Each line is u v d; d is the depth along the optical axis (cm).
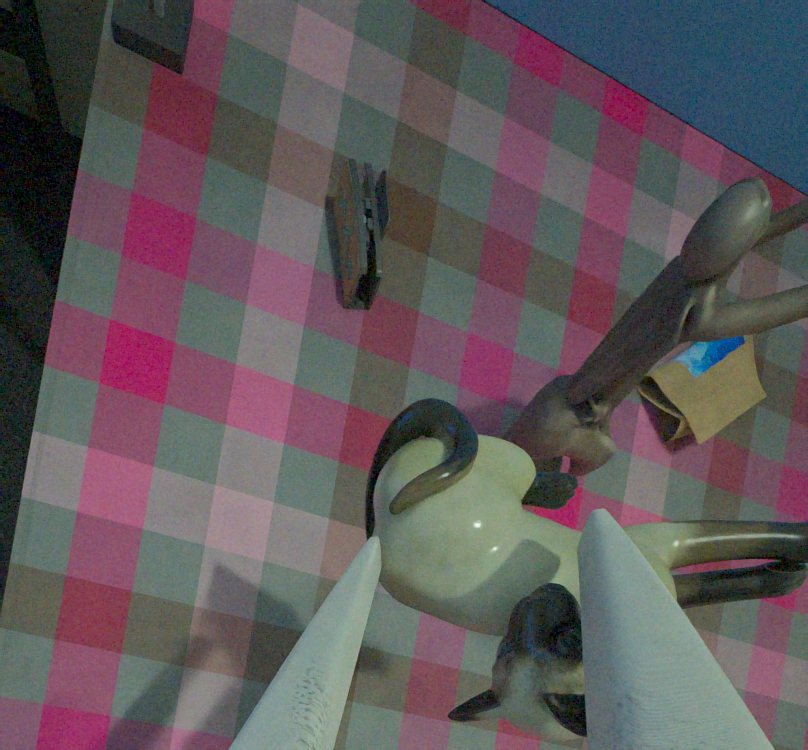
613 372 28.1
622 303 42.8
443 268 38.9
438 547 15.8
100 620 34.0
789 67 39.5
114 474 33.9
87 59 90.0
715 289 23.2
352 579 15.4
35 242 100.3
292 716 12.2
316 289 36.7
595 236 42.0
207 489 35.4
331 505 37.5
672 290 24.4
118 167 33.3
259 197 35.5
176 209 34.2
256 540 36.3
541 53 40.2
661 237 43.5
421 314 38.6
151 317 34.1
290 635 37.1
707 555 15.6
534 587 15.5
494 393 40.3
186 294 34.6
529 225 40.5
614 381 28.4
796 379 47.6
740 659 47.2
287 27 35.5
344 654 13.7
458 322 39.4
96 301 33.3
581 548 14.0
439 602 17.3
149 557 34.6
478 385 40.0
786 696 48.7
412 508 15.9
